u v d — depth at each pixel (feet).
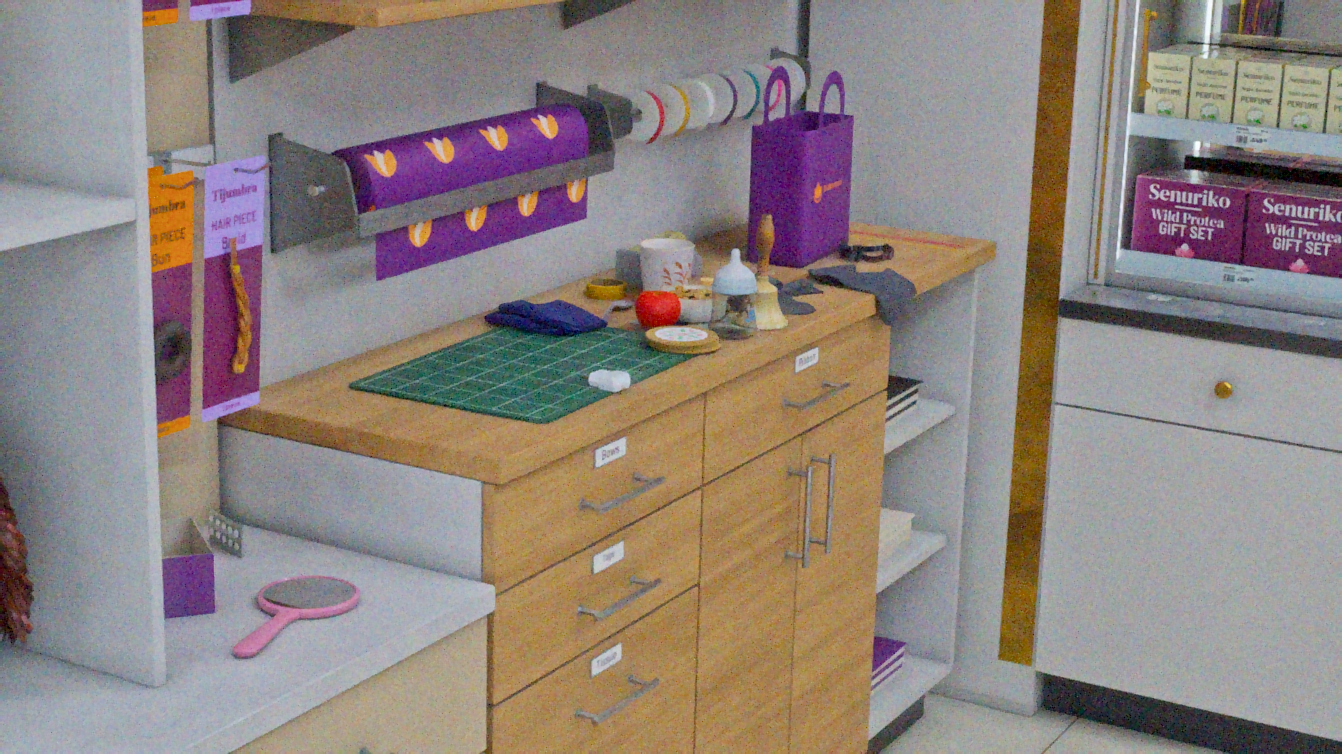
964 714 13.390
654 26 11.517
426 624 8.072
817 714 11.396
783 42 12.814
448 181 9.439
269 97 8.956
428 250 9.390
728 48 12.250
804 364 10.592
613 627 9.372
